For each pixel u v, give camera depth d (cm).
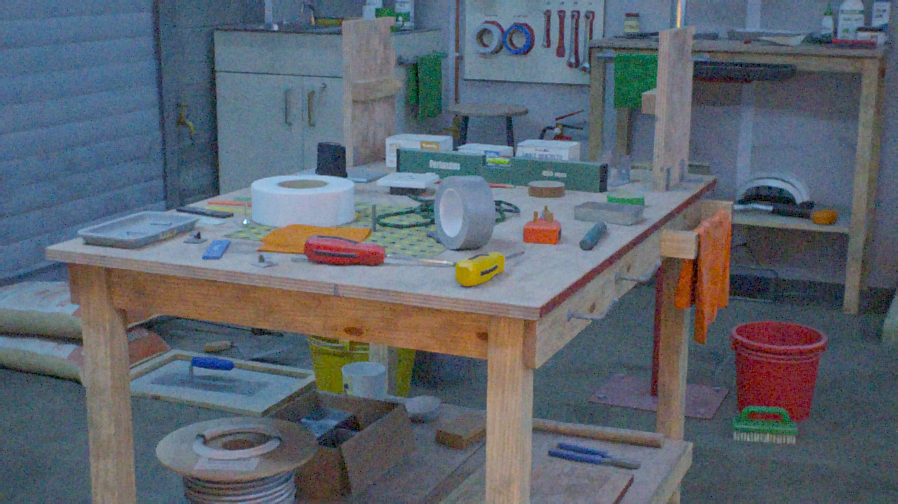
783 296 464.9
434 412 251.7
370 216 198.5
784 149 482.0
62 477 299.8
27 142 419.2
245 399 352.7
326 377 334.7
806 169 480.4
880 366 386.3
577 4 499.8
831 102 471.8
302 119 506.6
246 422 209.8
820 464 311.3
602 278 177.5
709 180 234.3
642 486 223.1
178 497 289.4
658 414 245.3
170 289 175.1
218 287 171.9
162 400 351.1
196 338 408.3
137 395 354.2
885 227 473.5
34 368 369.0
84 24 440.7
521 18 510.0
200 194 526.1
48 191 429.5
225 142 522.7
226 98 518.1
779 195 463.0
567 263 170.4
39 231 427.4
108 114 456.2
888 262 475.6
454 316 158.7
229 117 519.5
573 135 513.7
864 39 444.9
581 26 501.0
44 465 306.7
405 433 232.3
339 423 234.6
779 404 336.2
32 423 333.8
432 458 234.7
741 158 489.0
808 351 331.3
